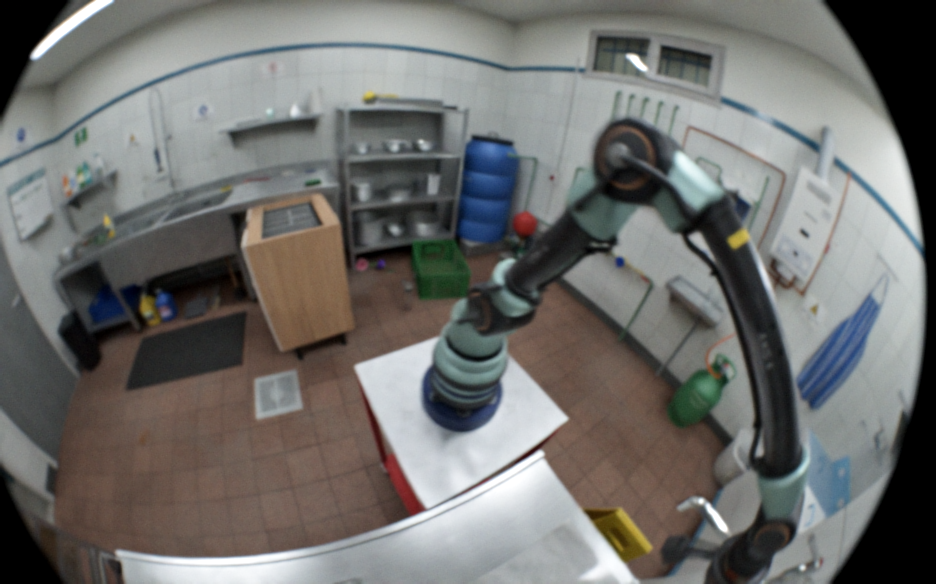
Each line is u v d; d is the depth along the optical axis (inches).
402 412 21.16
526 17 68.87
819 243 17.21
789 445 2.13
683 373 60.76
